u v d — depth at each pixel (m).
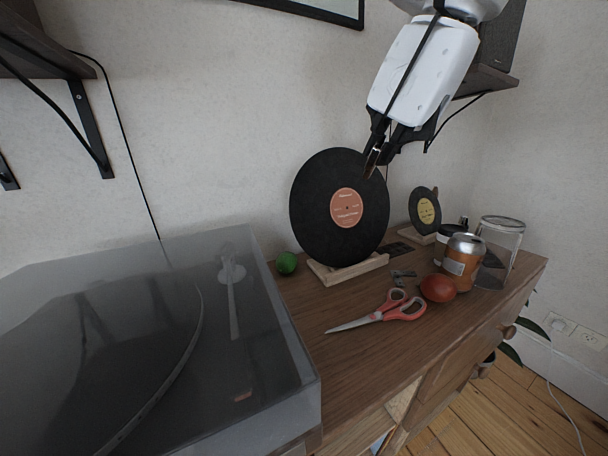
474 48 0.161
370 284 0.402
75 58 0.236
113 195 0.349
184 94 0.346
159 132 0.349
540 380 0.747
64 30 0.250
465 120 0.727
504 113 0.761
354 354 0.257
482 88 0.449
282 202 0.510
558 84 0.601
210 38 0.332
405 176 0.675
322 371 0.238
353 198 0.444
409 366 0.233
